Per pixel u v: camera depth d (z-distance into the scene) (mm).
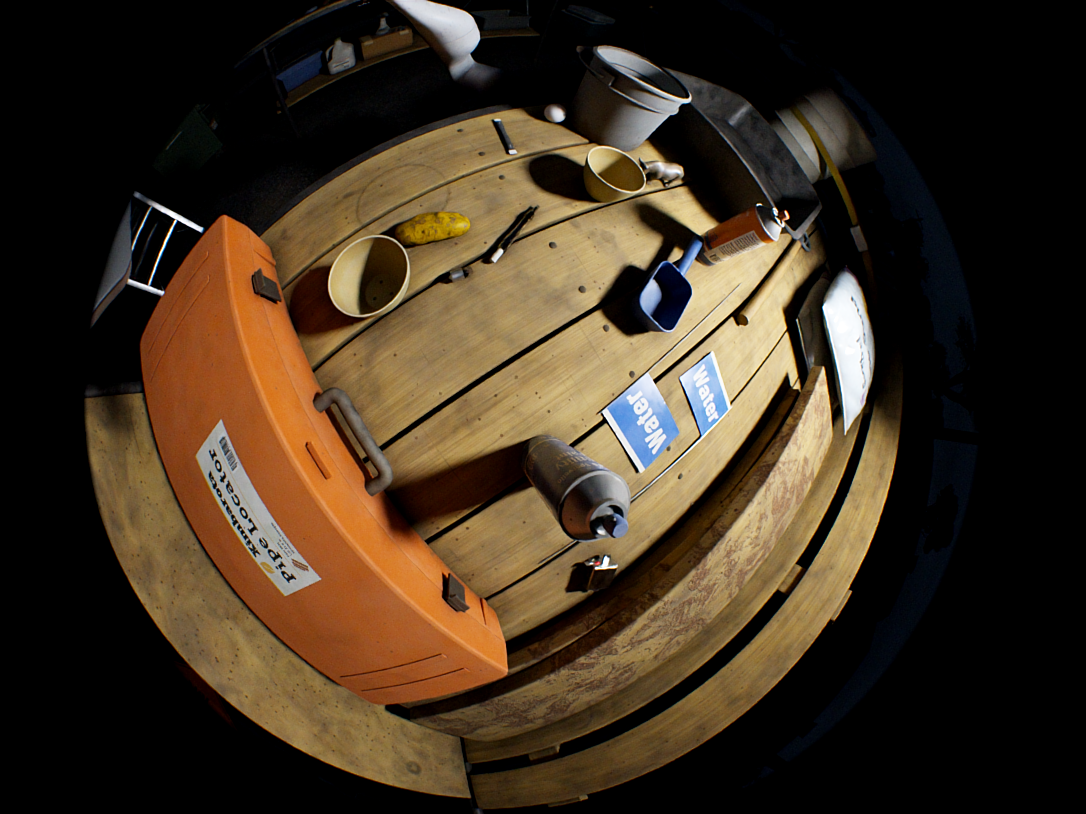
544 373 376
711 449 459
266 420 178
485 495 366
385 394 330
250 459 173
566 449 294
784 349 520
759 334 486
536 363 373
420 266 329
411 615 216
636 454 411
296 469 188
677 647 349
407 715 288
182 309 127
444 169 324
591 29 823
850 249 2364
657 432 420
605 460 403
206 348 149
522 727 287
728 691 210
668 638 336
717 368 446
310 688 174
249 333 178
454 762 200
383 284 315
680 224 424
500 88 361
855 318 363
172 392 129
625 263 398
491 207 345
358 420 279
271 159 605
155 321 101
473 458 360
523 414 372
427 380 342
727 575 356
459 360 350
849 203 330
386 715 248
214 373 155
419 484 344
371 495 284
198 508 142
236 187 556
